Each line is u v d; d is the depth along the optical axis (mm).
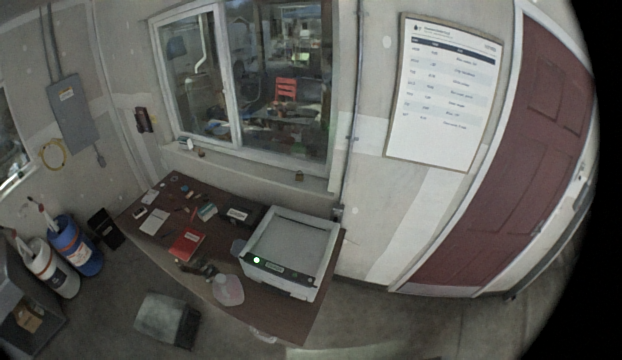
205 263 985
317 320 1161
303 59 2712
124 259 1635
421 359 583
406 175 783
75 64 1347
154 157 1863
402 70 598
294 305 761
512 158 446
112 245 1679
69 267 1208
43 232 1109
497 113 442
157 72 1379
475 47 402
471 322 600
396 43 575
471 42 404
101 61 1608
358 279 1331
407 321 939
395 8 515
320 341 1001
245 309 758
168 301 1023
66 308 906
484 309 611
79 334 730
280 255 822
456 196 679
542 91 242
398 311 1047
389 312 1068
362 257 1177
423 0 446
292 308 748
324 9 2092
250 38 7598
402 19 513
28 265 694
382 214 942
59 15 1005
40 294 666
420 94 600
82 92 1427
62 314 765
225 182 1442
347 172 910
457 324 676
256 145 1798
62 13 1026
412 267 995
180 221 1250
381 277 1196
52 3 877
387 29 568
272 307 761
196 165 1523
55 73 1170
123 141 2057
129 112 1716
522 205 433
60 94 1214
